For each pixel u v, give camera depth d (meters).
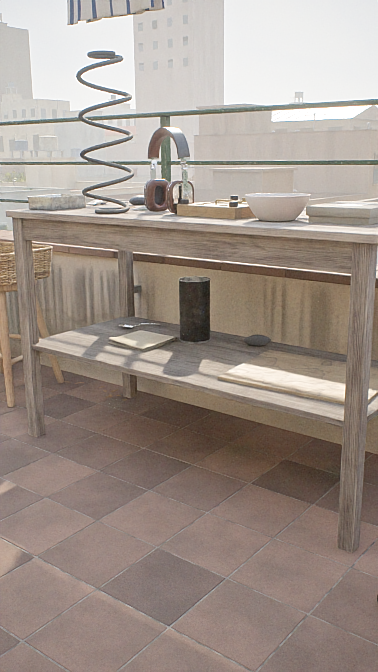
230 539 1.623
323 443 2.156
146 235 1.755
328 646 1.266
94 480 1.925
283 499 1.808
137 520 1.711
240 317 2.289
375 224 1.541
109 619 1.346
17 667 1.222
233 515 1.730
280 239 1.513
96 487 1.885
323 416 1.541
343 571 1.493
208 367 1.898
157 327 2.347
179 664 1.225
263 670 1.209
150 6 2.014
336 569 1.501
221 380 1.787
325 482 1.900
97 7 2.140
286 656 1.242
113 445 2.157
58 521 1.710
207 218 1.732
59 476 1.952
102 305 2.693
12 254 2.383
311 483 1.895
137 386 2.667
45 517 1.730
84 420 2.365
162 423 2.330
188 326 2.127
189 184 1.856
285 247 1.509
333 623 1.328
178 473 1.966
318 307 2.097
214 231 1.597
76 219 1.878
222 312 2.331
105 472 1.974
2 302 2.477
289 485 1.885
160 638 1.292
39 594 1.426
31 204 2.075
